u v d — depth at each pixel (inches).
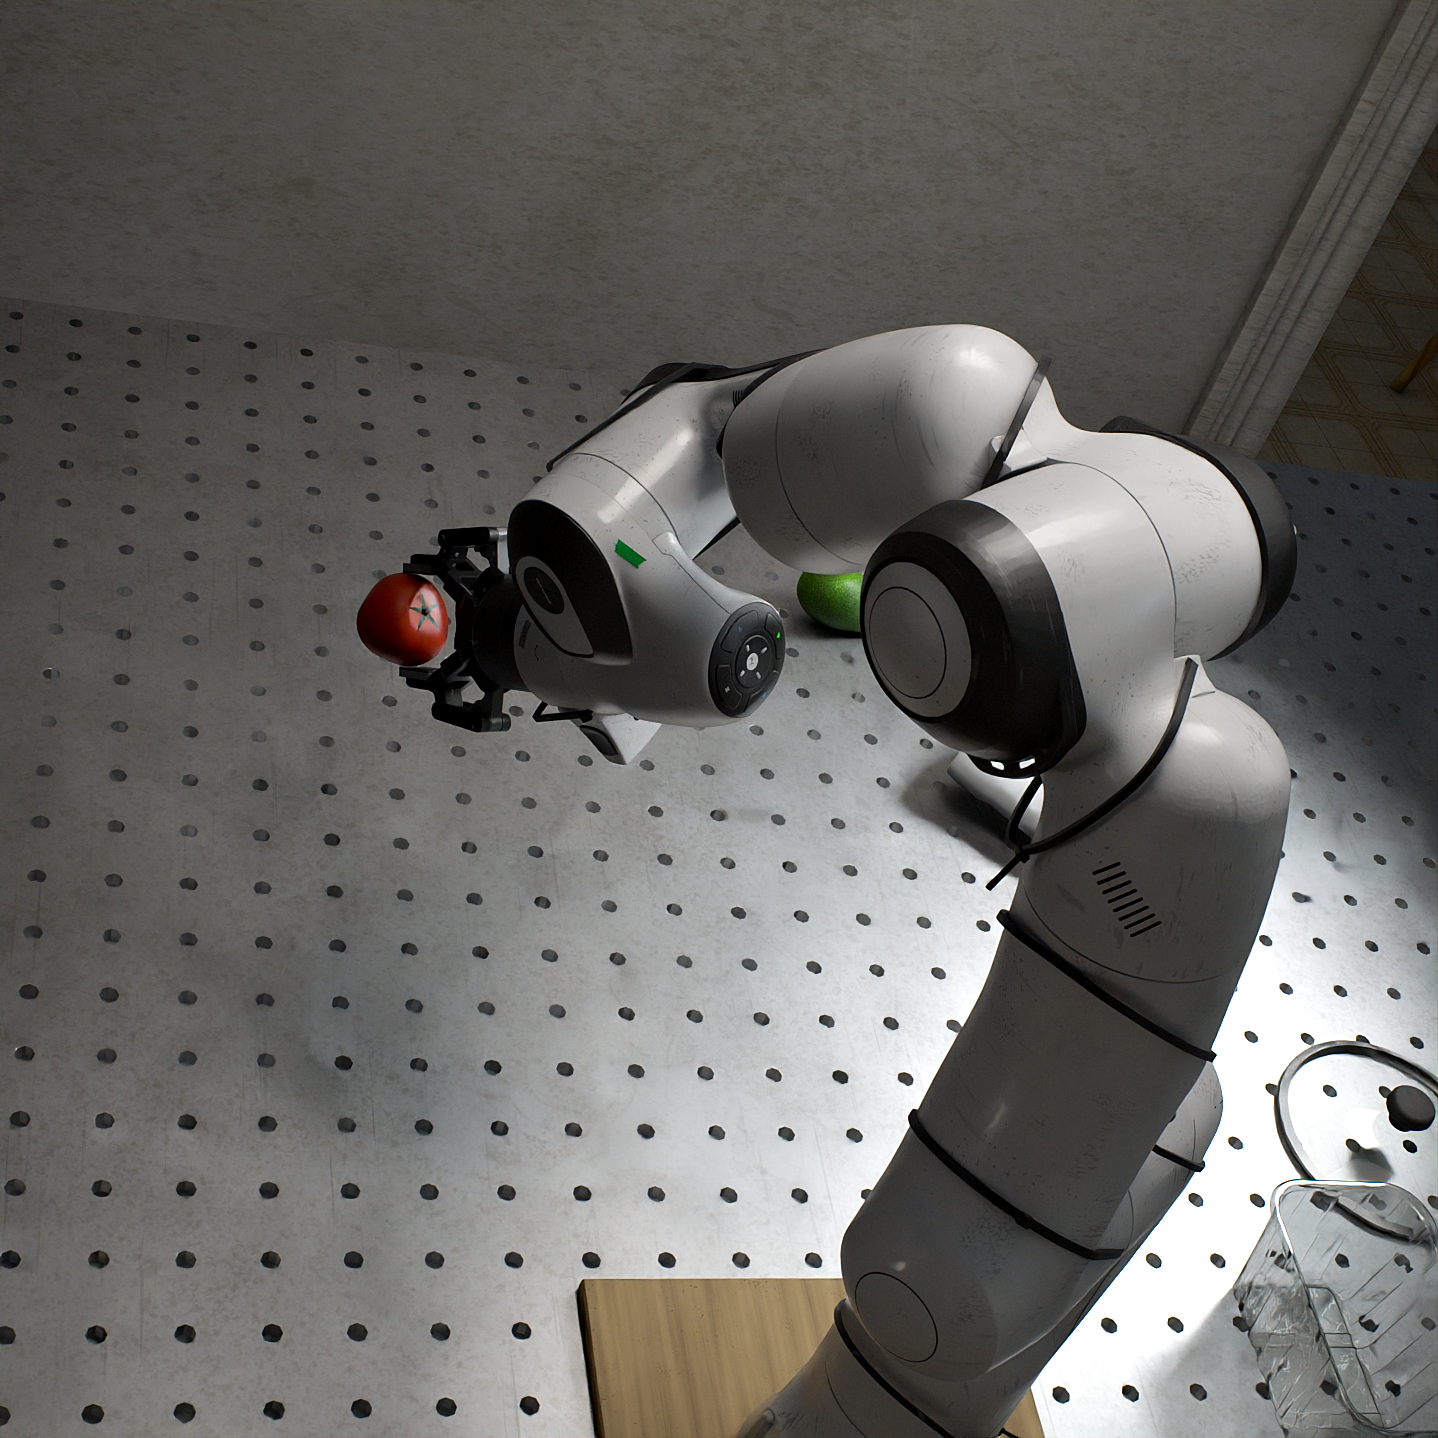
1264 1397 59.32
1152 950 37.72
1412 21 85.16
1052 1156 40.20
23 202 79.93
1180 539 37.39
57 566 68.63
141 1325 51.40
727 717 50.74
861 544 41.28
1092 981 38.46
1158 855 36.84
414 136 81.12
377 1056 58.71
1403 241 197.85
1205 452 39.22
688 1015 63.03
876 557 37.18
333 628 70.08
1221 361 96.11
